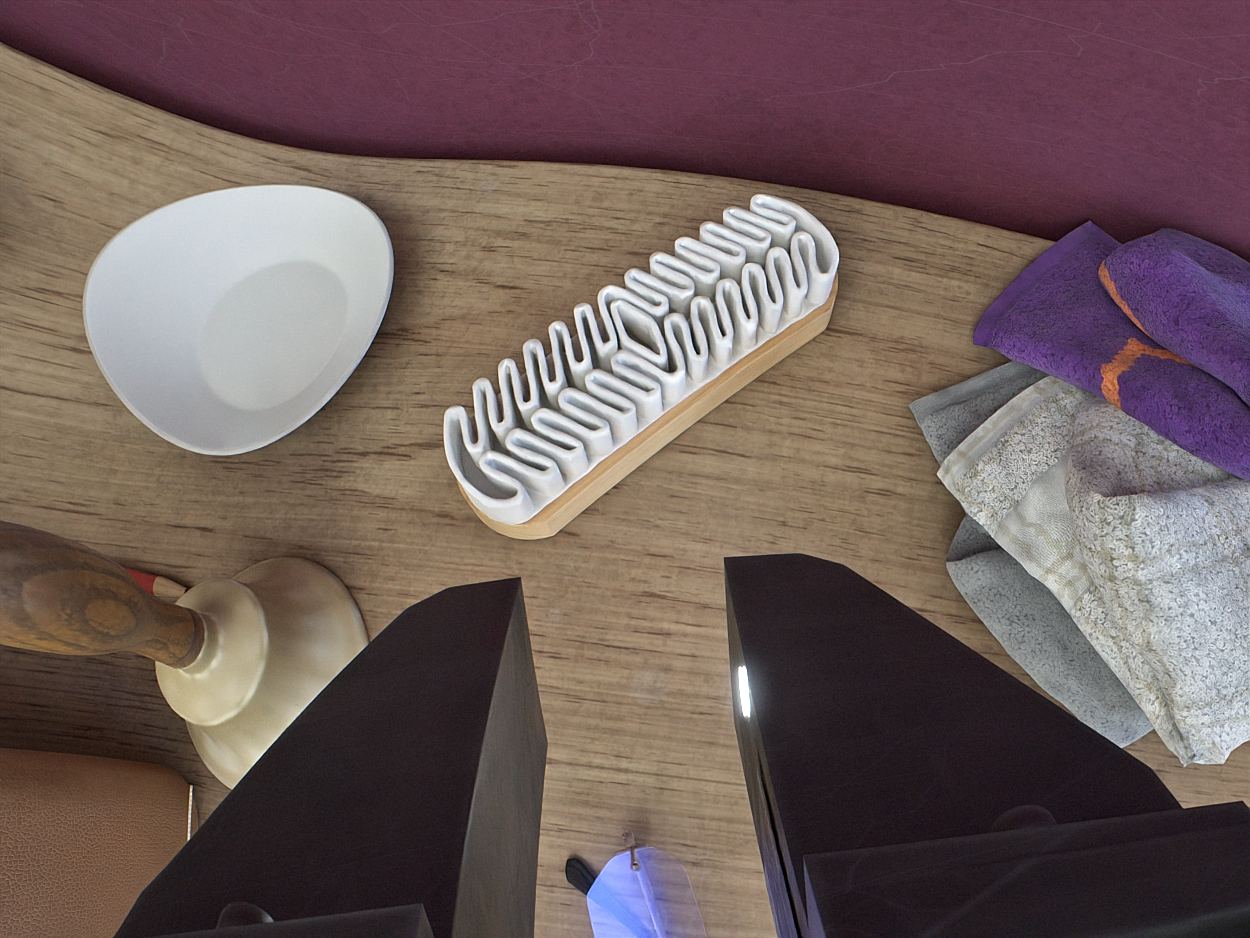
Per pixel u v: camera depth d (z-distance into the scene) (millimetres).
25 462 236
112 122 251
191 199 237
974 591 325
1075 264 366
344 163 275
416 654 97
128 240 231
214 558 256
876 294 344
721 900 312
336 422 275
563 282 306
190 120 258
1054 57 282
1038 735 97
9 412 235
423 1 229
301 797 74
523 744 108
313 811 73
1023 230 390
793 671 102
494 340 297
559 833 296
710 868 312
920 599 341
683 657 314
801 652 105
